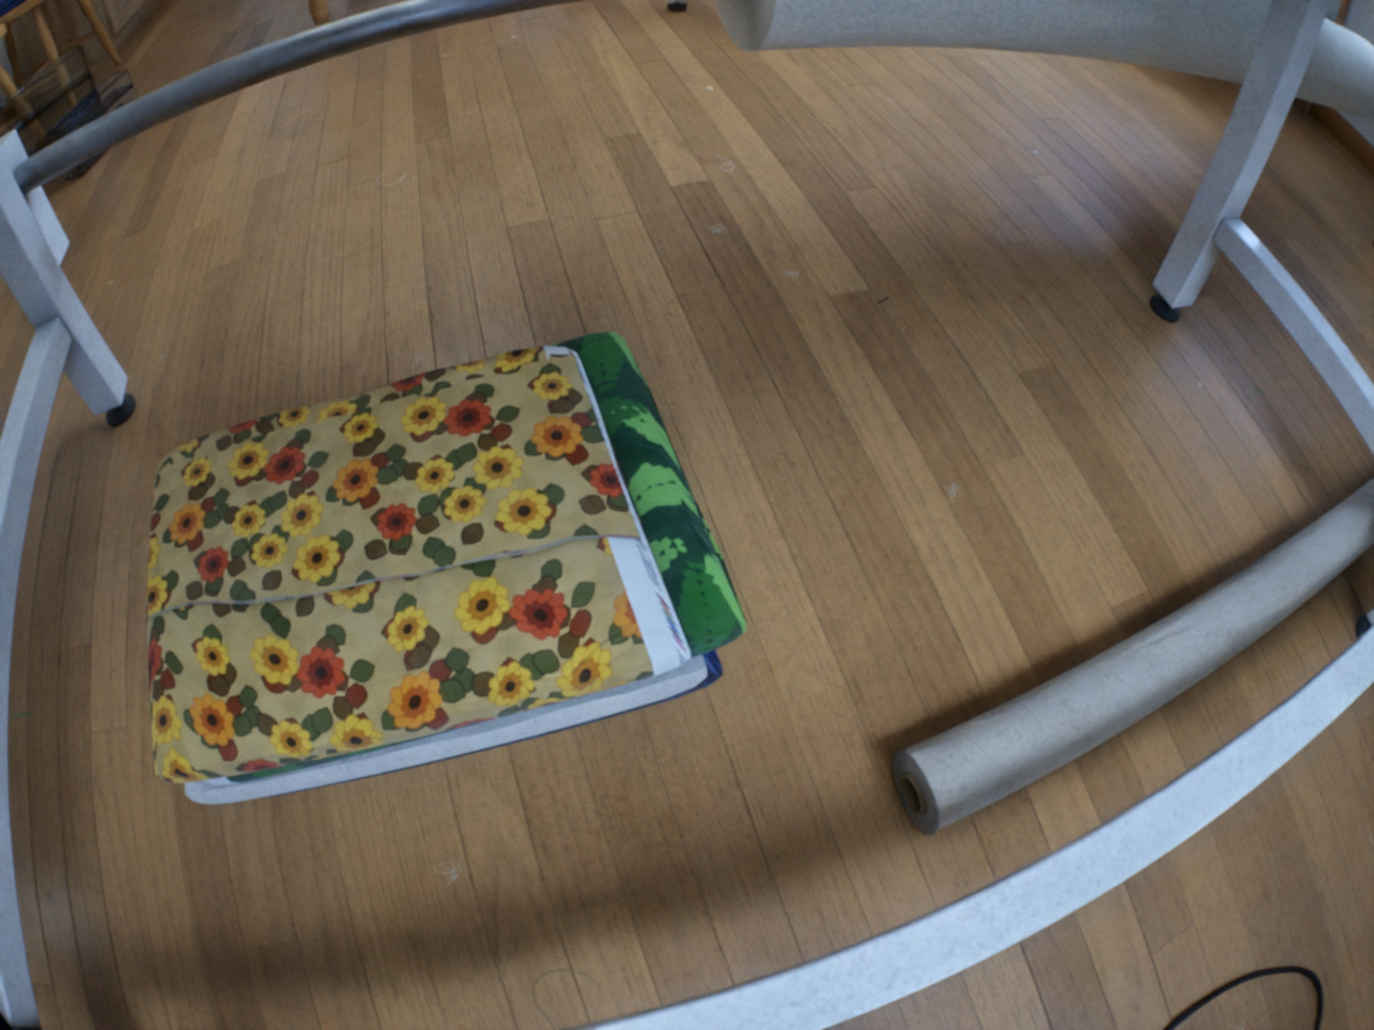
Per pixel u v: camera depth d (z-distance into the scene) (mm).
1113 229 1024
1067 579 701
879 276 922
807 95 1180
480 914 532
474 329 860
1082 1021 471
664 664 500
